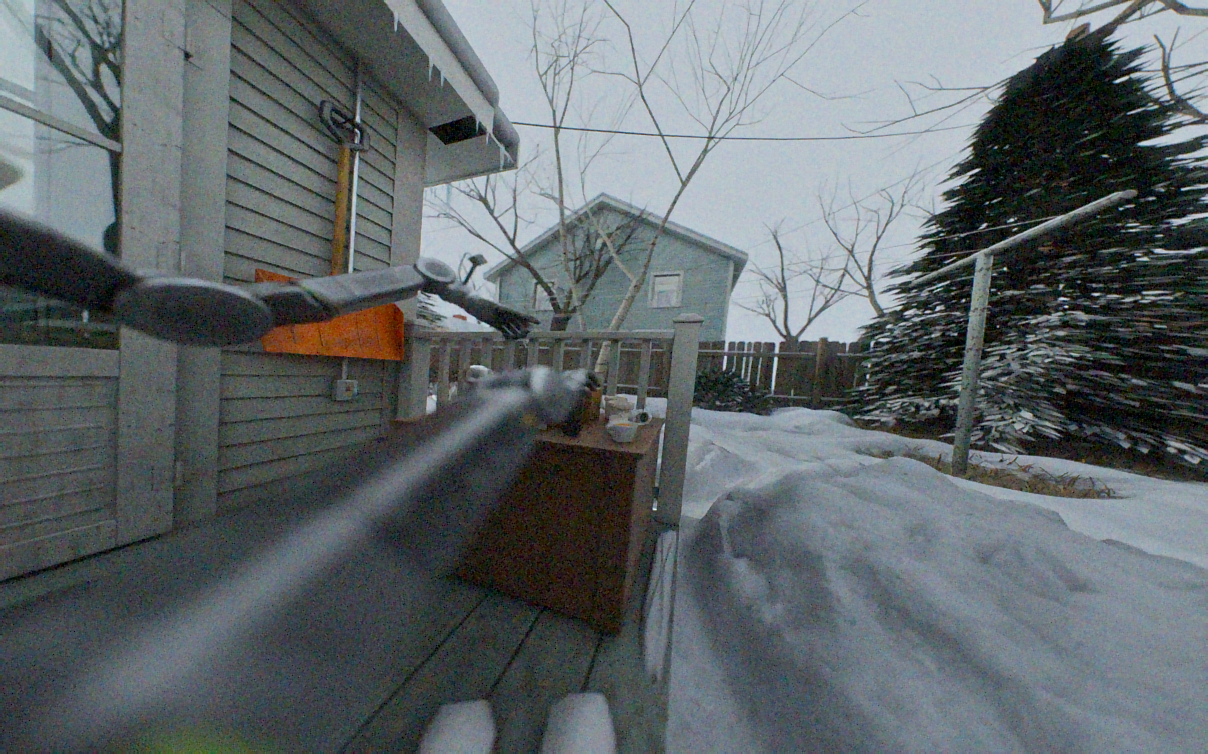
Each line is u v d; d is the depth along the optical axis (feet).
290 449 3.213
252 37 2.677
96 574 1.953
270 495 0.285
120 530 2.185
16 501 1.840
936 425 12.232
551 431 2.003
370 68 3.526
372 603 0.224
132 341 2.156
